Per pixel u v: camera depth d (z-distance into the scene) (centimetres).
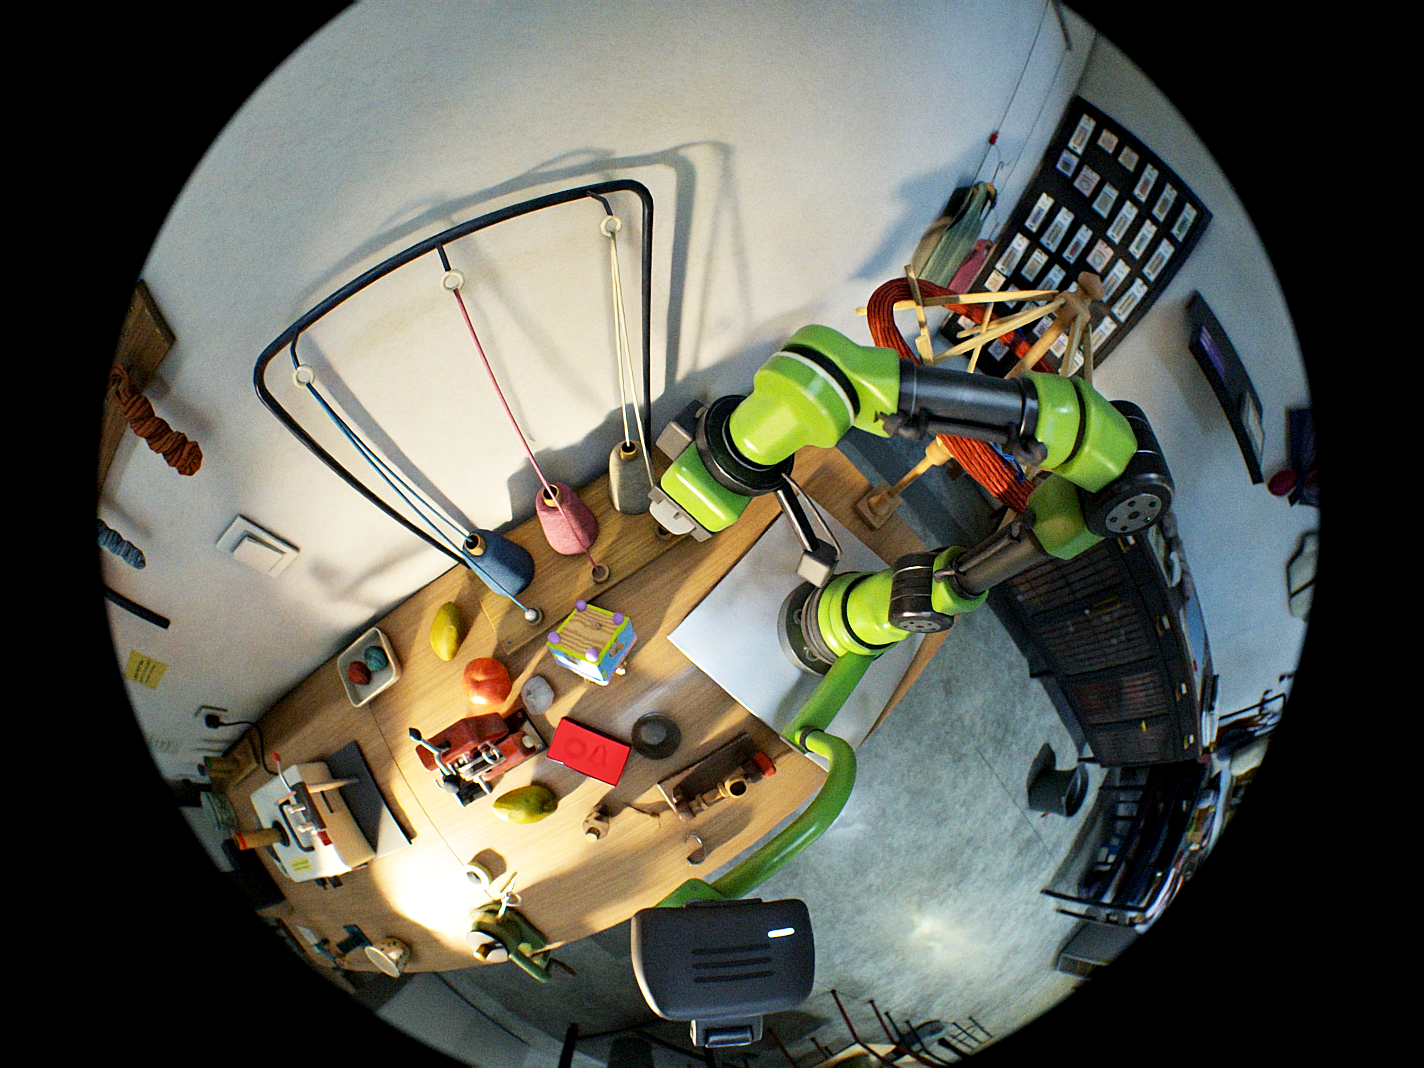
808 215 44.9
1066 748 118.2
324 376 19.6
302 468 22.6
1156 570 62.0
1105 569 85.4
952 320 150.8
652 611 58.8
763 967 6.4
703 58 16.7
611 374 50.0
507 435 44.9
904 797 111.6
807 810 21.5
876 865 95.0
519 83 12.2
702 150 27.4
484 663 44.8
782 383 15.5
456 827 35.0
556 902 31.8
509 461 49.0
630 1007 44.3
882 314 34.8
